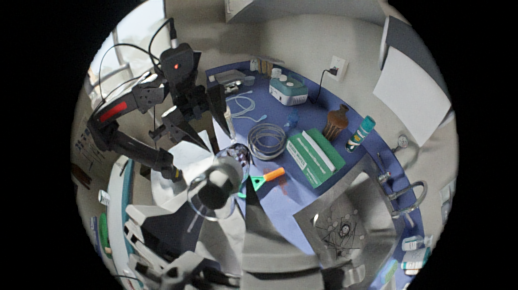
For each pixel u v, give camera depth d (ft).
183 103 0.442
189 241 0.180
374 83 0.757
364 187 1.077
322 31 0.892
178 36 1.189
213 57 2.304
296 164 1.117
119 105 0.244
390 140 0.831
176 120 0.363
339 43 0.834
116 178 1.188
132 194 1.373
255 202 0.216
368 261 0.517
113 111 0.219
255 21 1.650
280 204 0.897
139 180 1.834
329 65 1.252
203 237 0.856
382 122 0.884
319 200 0.892
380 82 0.487
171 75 0.303
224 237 0.886
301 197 0.927
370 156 1.157
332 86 1.438
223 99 0.533
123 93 0.235
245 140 1.291
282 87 1.525
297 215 0.829
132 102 0.320
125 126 1.784
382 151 0.963
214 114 0.510
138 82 0.274
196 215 0.225
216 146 4.944
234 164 0.236
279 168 1.093
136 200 1.434
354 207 1.271
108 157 1.495
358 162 1.107
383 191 0.831
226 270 0.665
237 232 0.928
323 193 0.936
